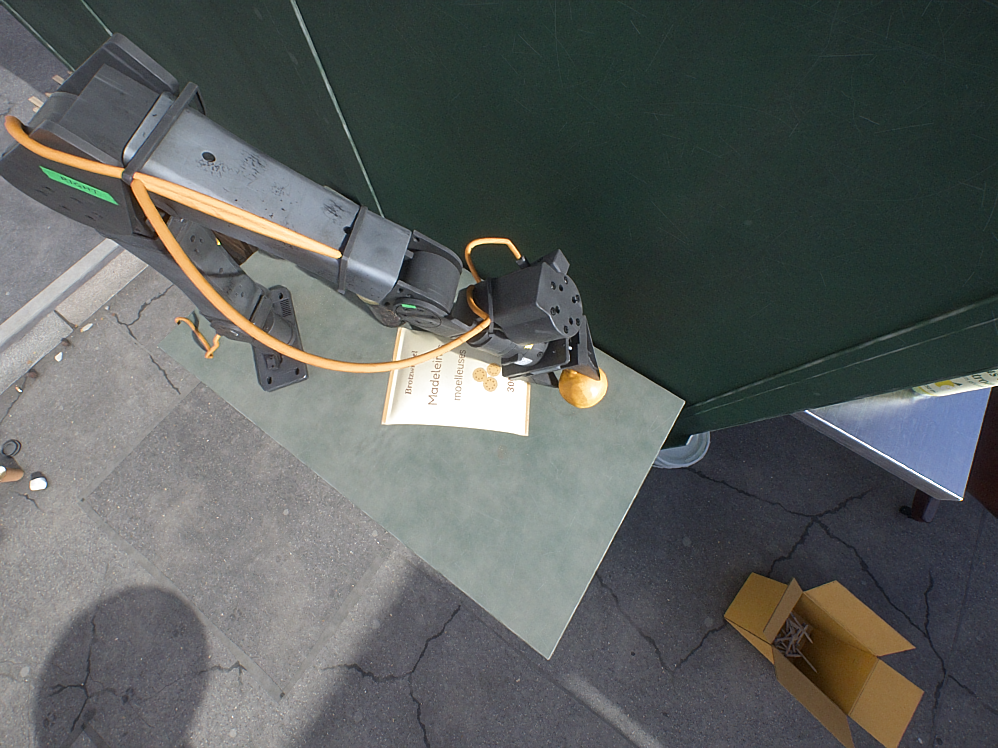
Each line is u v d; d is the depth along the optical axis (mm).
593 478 533
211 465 1447
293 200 249
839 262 272
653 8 216
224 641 1257
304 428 559
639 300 446
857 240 253
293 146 670
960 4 156
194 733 1178
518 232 478
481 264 614
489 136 372
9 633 1269
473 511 519
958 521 1368
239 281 419
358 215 270
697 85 234
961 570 1316
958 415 518
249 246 1610
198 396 1538
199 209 207
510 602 483
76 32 863
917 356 289
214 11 474
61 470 1444
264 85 553
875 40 177
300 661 1239
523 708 1194
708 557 1334
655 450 545
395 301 303
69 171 203
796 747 1159
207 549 1350
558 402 570
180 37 584
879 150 209
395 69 373
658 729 1175
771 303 337
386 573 1322
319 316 620
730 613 1256
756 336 381
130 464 1450
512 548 504
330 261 261
